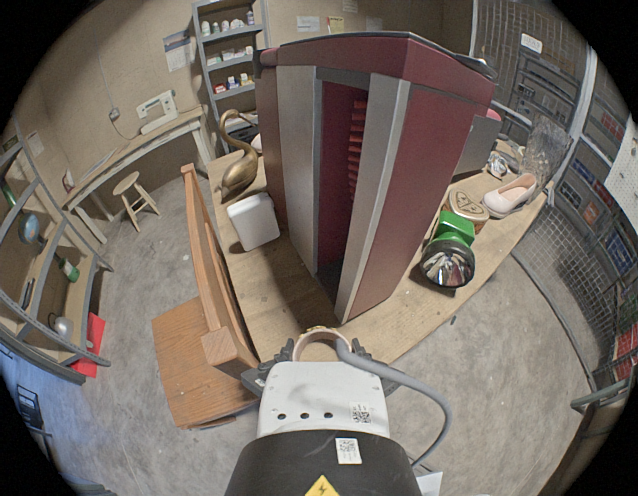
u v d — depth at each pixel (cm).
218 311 20.9
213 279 26.7
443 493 42.3
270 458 5.9
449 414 6.4
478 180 52.4
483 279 32.6
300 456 5.8
